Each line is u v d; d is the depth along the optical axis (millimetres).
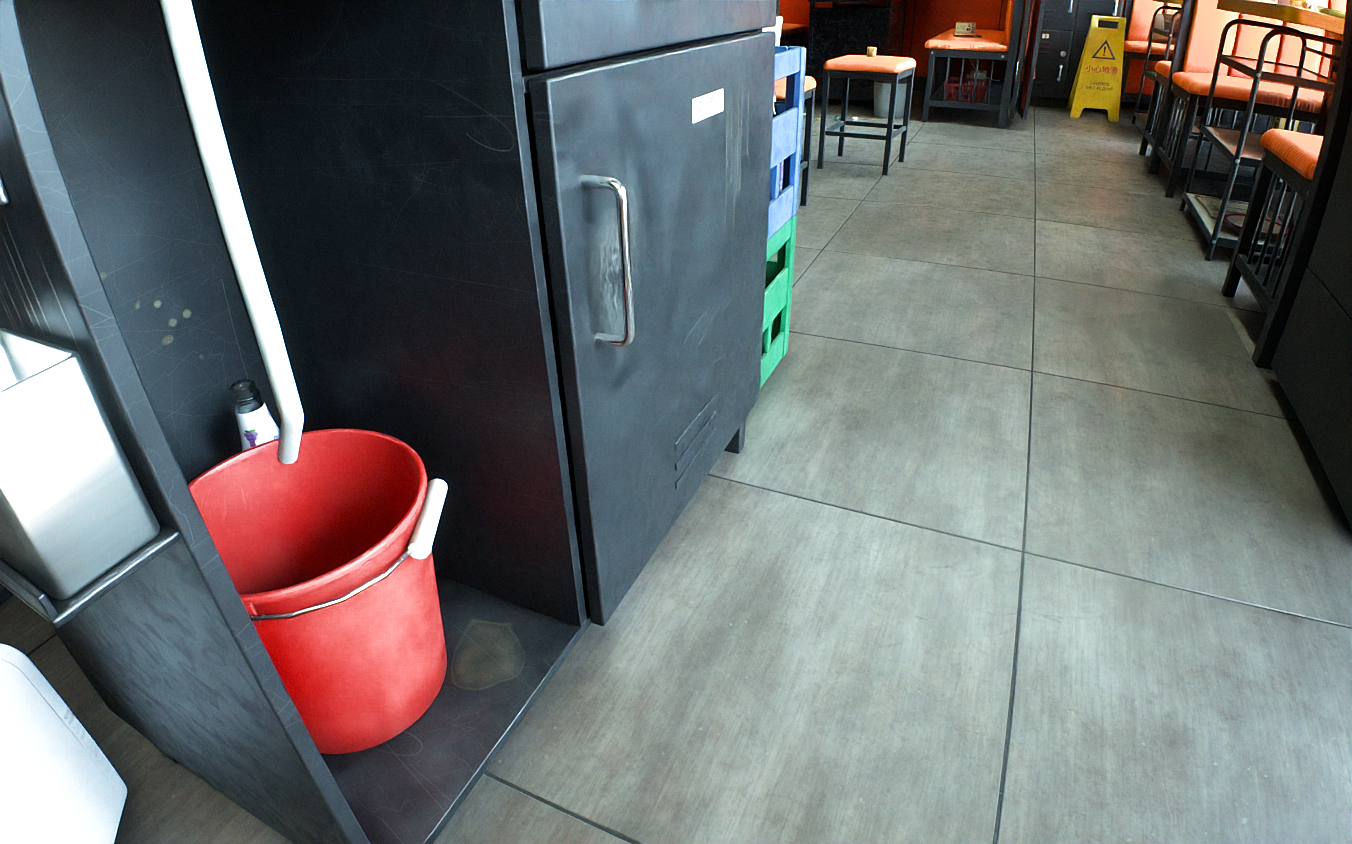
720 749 772
